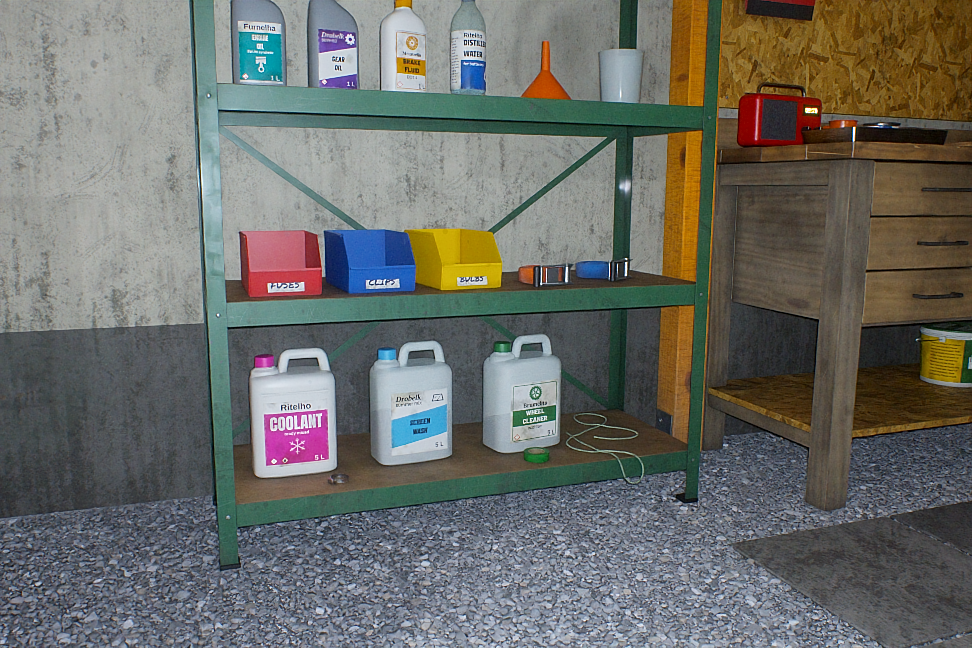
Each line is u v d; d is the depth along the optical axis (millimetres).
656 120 1887
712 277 2418
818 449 2040
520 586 1656
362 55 2075
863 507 2077
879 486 2216
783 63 2489
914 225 1989
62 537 1850
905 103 2678
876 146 1873
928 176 1981
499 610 1554
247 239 1891
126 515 1985
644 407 2533
